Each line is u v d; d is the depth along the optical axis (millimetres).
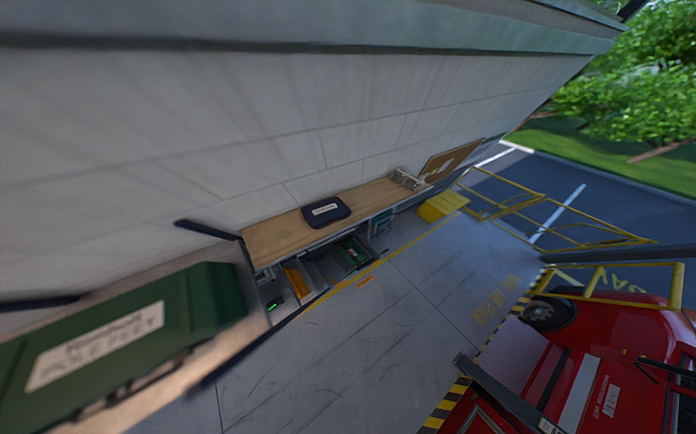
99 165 307
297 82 359
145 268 621
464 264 2233
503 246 2459
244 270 632
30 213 315
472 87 719
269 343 1587
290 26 256
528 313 2184
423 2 321
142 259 572
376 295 1921
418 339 1648
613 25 888
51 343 374
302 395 1363
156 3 187
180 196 445
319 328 1683
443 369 1502
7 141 235
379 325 1718
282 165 538
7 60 190
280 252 652
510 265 2247
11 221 310
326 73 373
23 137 239
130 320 409
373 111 542
